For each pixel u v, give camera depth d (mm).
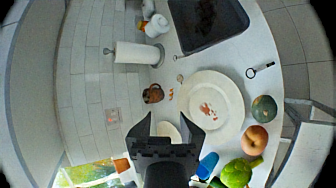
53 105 286
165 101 523
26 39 81
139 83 575
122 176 670
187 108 398
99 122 427
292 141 151
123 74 517
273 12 394
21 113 87
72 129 341
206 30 287
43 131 173
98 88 433
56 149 225
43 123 184
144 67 599
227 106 272
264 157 173
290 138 398
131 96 541
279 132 147
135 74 561
